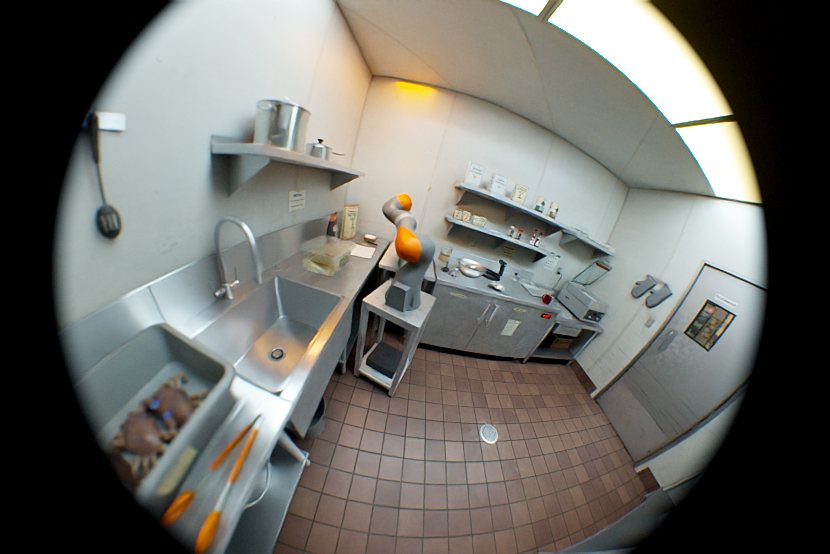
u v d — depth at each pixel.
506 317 1.597
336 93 1.011
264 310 0.854
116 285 0.200
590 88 0.653
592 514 0.441
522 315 1.578
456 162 1.699
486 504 0.646
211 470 0.170
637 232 1.386
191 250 0.460
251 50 0.343
